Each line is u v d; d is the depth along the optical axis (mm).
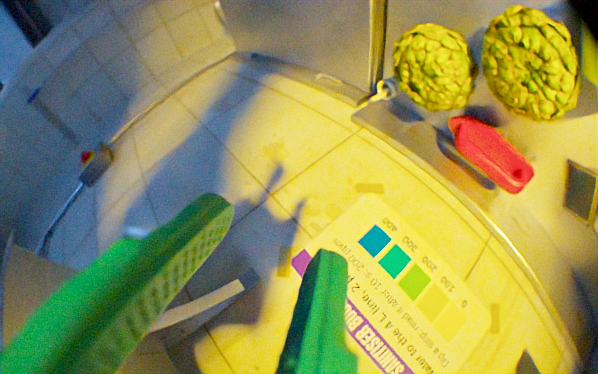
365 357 210
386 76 308
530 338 137
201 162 406
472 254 222
